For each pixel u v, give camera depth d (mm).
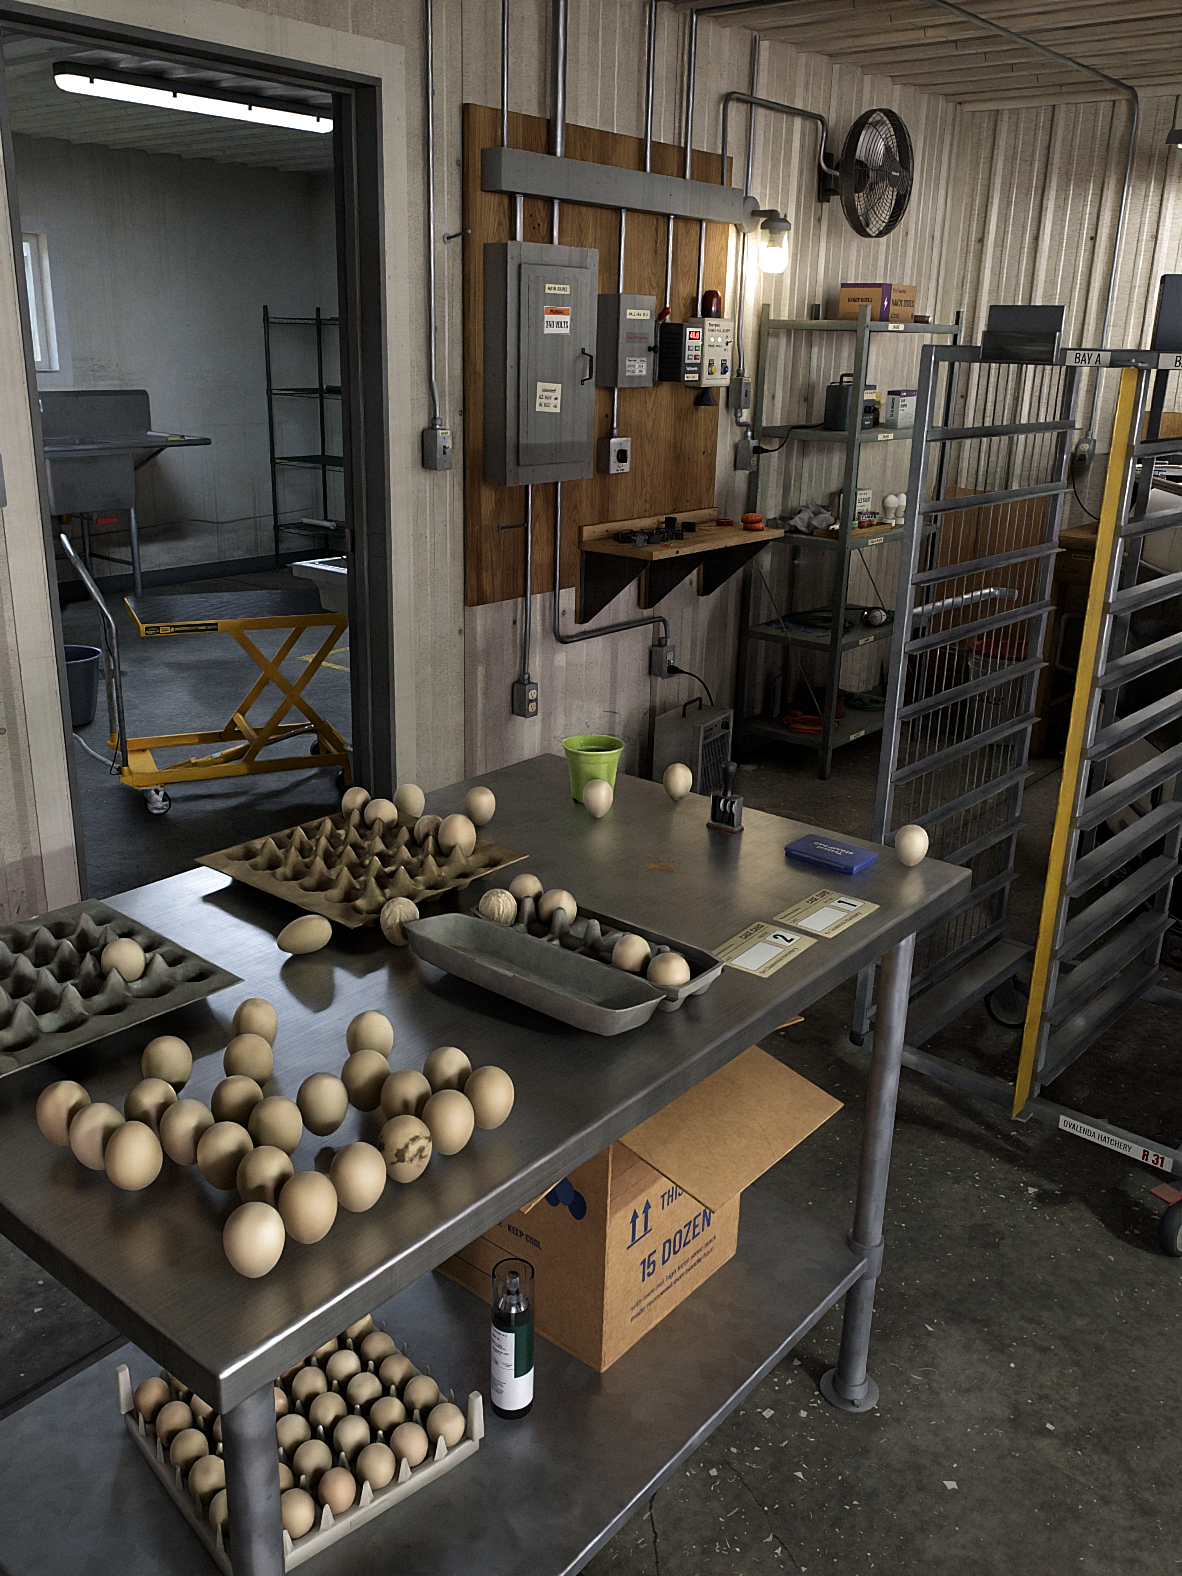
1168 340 2183
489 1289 1806
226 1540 1425
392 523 3470
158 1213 1042
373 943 1508
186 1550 1438
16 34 4451
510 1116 1183
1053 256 5265
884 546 5666
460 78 3347
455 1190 1080
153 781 4281
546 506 3902
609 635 4340
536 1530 1473
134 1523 1468
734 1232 1907
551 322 3592
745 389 4506
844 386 4556
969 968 2981
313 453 8744
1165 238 4986
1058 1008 2447
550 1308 1732
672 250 4090
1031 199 5264
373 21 3109
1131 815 3761
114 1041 1289
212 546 8300
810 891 1681
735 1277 1877
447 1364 1705
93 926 1461
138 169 7380
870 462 5444
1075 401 2747
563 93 3505
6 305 2575
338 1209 1053
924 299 5493
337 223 3304
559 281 3581
